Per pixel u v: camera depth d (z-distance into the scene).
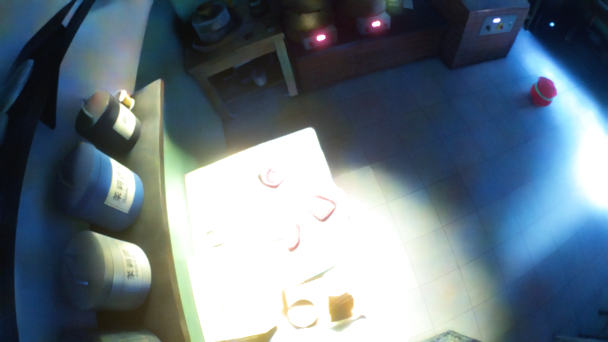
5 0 0.260
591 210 1.277
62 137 0.477
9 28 0.293
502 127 1.731
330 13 1.655
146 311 0.405
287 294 0.883
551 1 1.547
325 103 2.089
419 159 1.771
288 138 1.125
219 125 2.077
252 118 2.158
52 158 0.433
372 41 1.811
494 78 1.918
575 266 1.178
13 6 0.291
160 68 1.196
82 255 0.338
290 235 0.927
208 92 1.847
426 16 1.781
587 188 1.351
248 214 1.026
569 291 1.126
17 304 0.240
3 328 0.104
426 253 1.523
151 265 0.440
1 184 0.164
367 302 0.825
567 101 1.676
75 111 0.540
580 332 0.957
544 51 1.947
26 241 0.310
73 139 0.517
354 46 1.823
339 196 0.977
